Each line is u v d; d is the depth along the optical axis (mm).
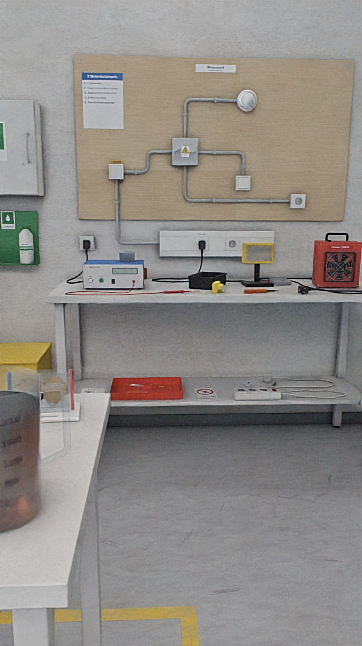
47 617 625
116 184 2797
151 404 2668
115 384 2909
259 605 1738
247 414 3139
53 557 622
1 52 2668
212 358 3067
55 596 582
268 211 2883
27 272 2910
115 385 2896
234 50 2718
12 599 580
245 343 3057
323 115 2790
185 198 2830
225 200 2842
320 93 2765
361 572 1897
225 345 3054
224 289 2472
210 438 2974
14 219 2834
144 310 2987
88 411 1059
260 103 2762
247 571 1899
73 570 623
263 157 2821
